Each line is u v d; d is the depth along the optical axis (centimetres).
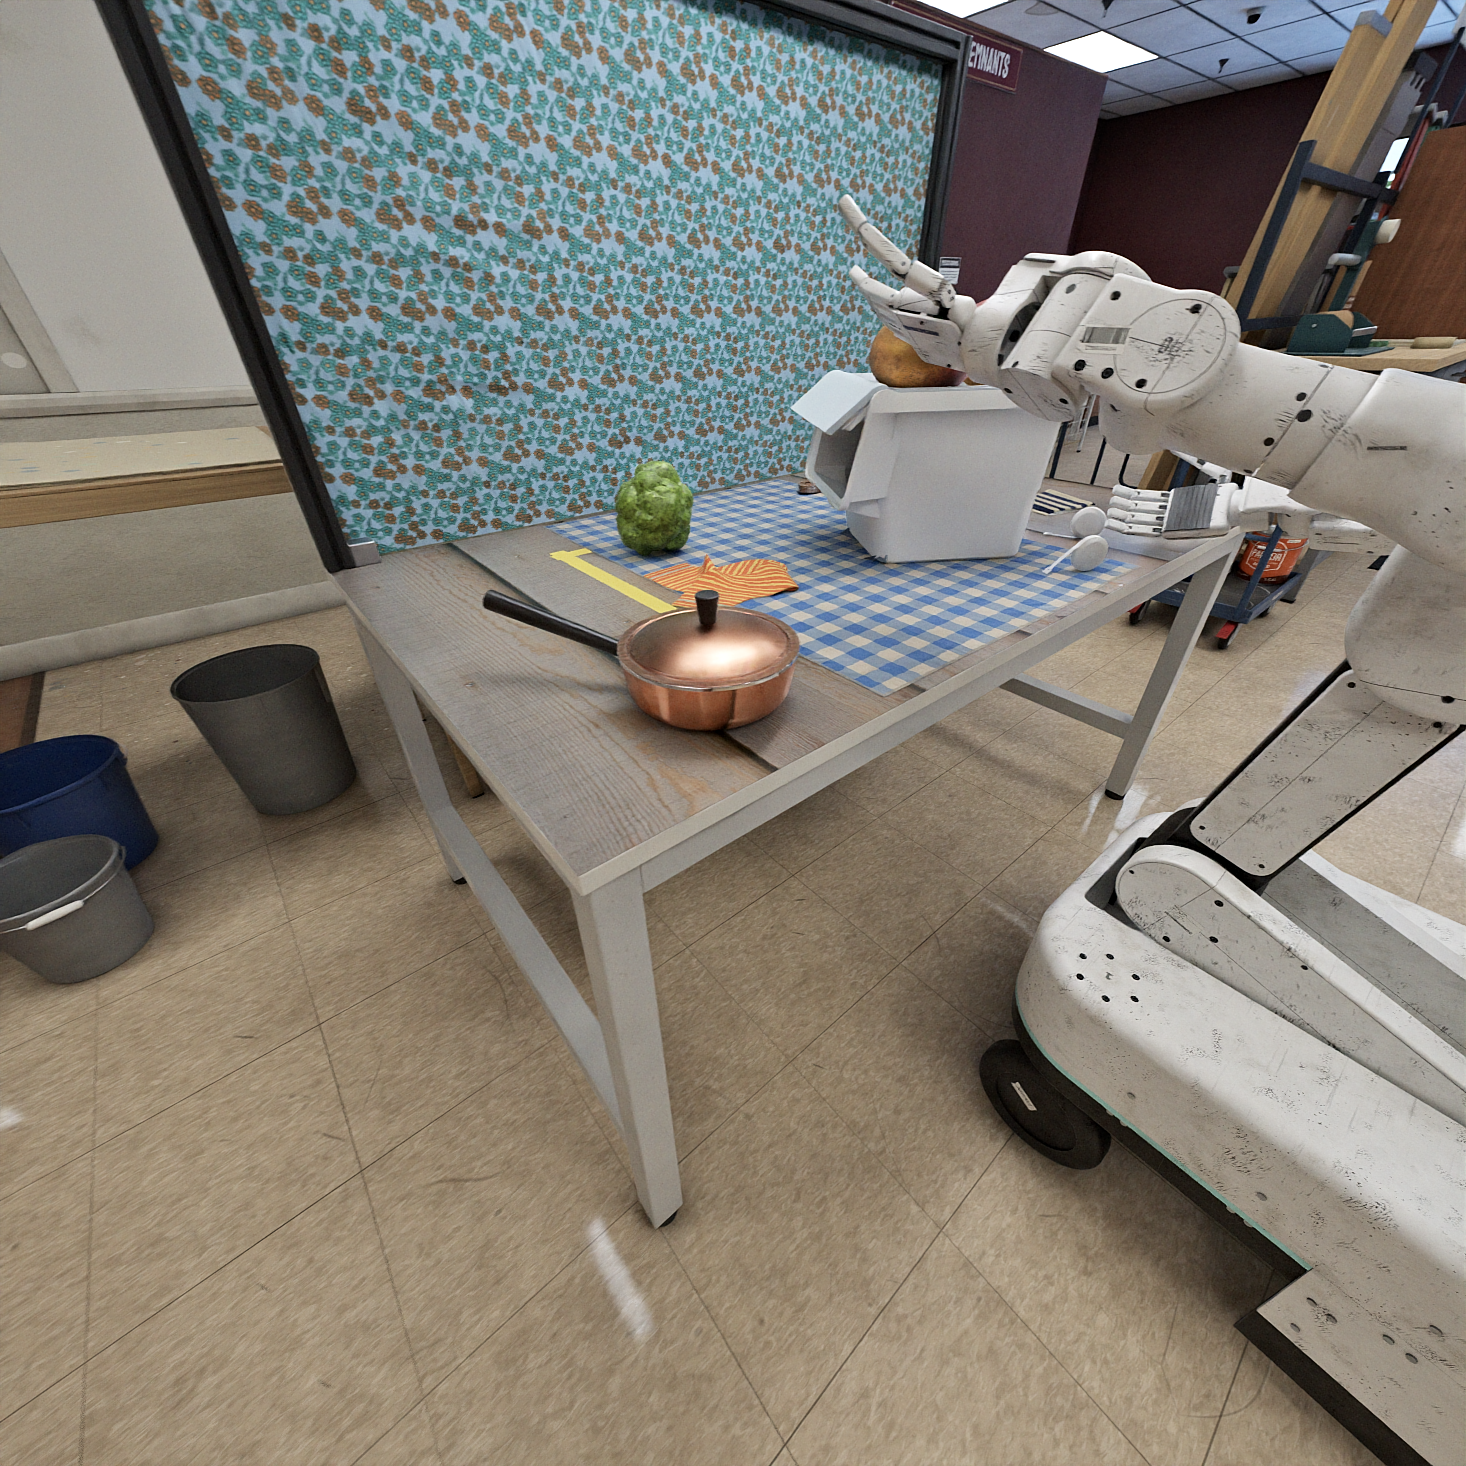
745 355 137.2
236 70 77.4
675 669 58.8
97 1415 75.9
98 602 231.9
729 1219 90.0
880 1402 75.3
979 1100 103.0
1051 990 82.2
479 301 102.2
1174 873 78.8
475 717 65.0
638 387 124.9
